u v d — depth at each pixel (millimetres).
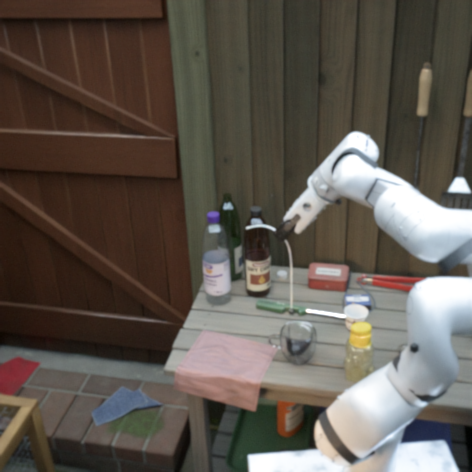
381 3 1670
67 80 2044
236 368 1679
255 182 2011
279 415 2076
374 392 1008
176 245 2257
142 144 2069
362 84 1787
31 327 2583
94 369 2567
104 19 1924
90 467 2317
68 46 1988
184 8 1769
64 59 2012
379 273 2067
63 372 2559
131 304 2434
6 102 2133
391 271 2048
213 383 1668
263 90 1858
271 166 1964
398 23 1691
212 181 2013
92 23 1934
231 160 1990
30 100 2109
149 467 2242
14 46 2029
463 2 1625
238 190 2032
